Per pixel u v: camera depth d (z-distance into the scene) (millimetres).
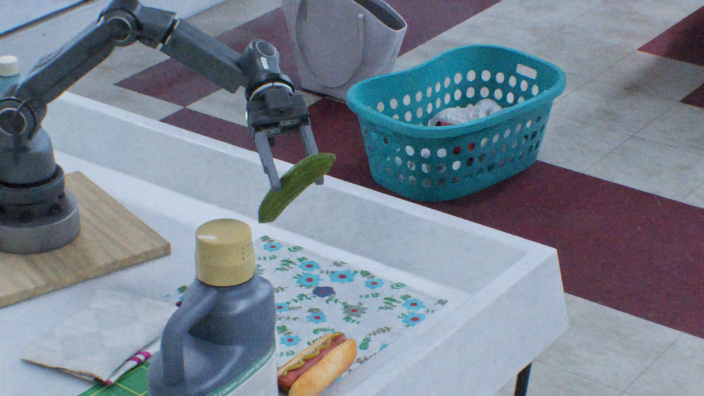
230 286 1950
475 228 2406
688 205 4415
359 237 2496
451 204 4421
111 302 2335
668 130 4842
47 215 2477
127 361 2218
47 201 2471
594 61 5316
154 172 2711
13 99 2389
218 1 5780
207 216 2611
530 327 2322
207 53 2329
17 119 2392
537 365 3716
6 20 4953
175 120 4909
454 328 2159
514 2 5802
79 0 5189
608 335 3829
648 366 3712
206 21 5639
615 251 4188
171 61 5319
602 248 4203
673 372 3690
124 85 5145
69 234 2487
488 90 4807
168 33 2321
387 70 4988
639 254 4174
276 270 2455
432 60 4675
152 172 2713
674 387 3636
